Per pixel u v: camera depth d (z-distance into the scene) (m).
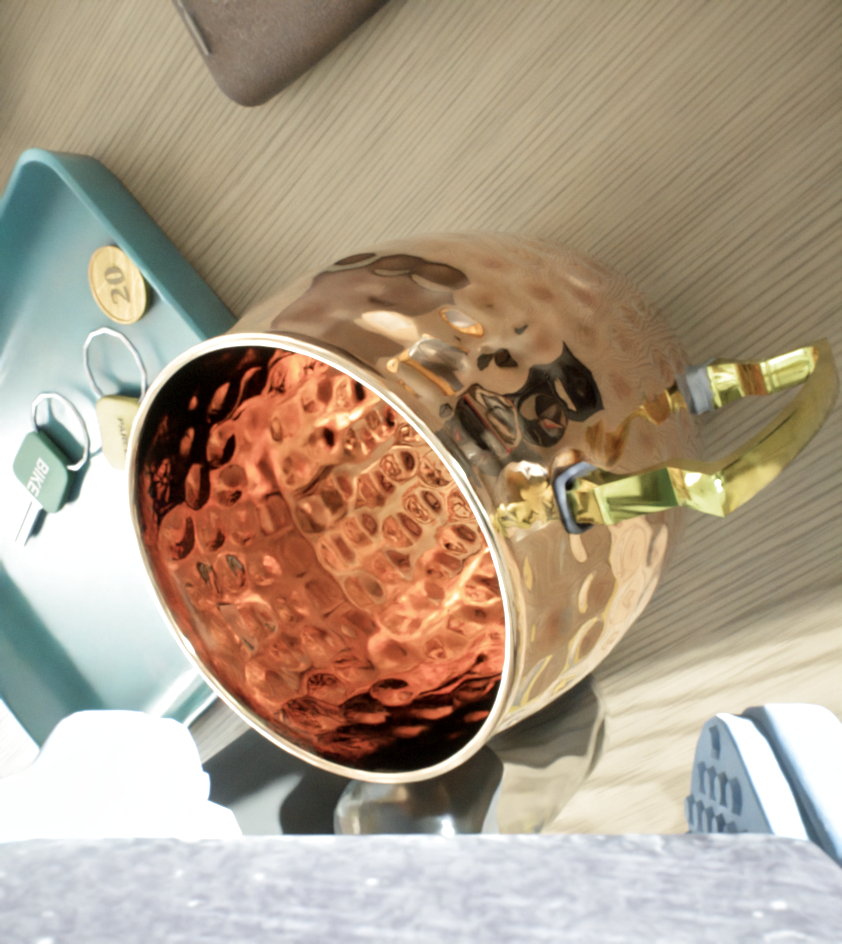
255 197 0.305
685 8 0.227
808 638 0.262
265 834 0.278
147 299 0.334
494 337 0.190
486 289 0.198
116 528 0.387
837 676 0.262
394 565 0.272
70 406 0.370
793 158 0.226
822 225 0.228
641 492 0.178
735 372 0.225
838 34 0.214
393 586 0.269
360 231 0.290
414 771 0.204
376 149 0.278
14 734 0.483
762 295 0.239
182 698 0.400
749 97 0.226
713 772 0.108
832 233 0.227
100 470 0.380
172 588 0.229
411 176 0.276
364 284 0.197
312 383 0.263
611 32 0.237
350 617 0.260
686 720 0.290
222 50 0.271
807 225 0.229
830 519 0.249
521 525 0.180
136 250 0.307
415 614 0.265
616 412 0.197
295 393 0.261
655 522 0.204
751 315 0.242
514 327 0.193
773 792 0.093
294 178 0.295
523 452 0.182
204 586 0.236
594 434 0.192
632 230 0.250
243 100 0.277
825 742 0.099
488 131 0.260
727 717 0.107
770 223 0.233
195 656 0.227
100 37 0.314
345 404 0.273
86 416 0.374
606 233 0.253
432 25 0.258
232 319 0.316
